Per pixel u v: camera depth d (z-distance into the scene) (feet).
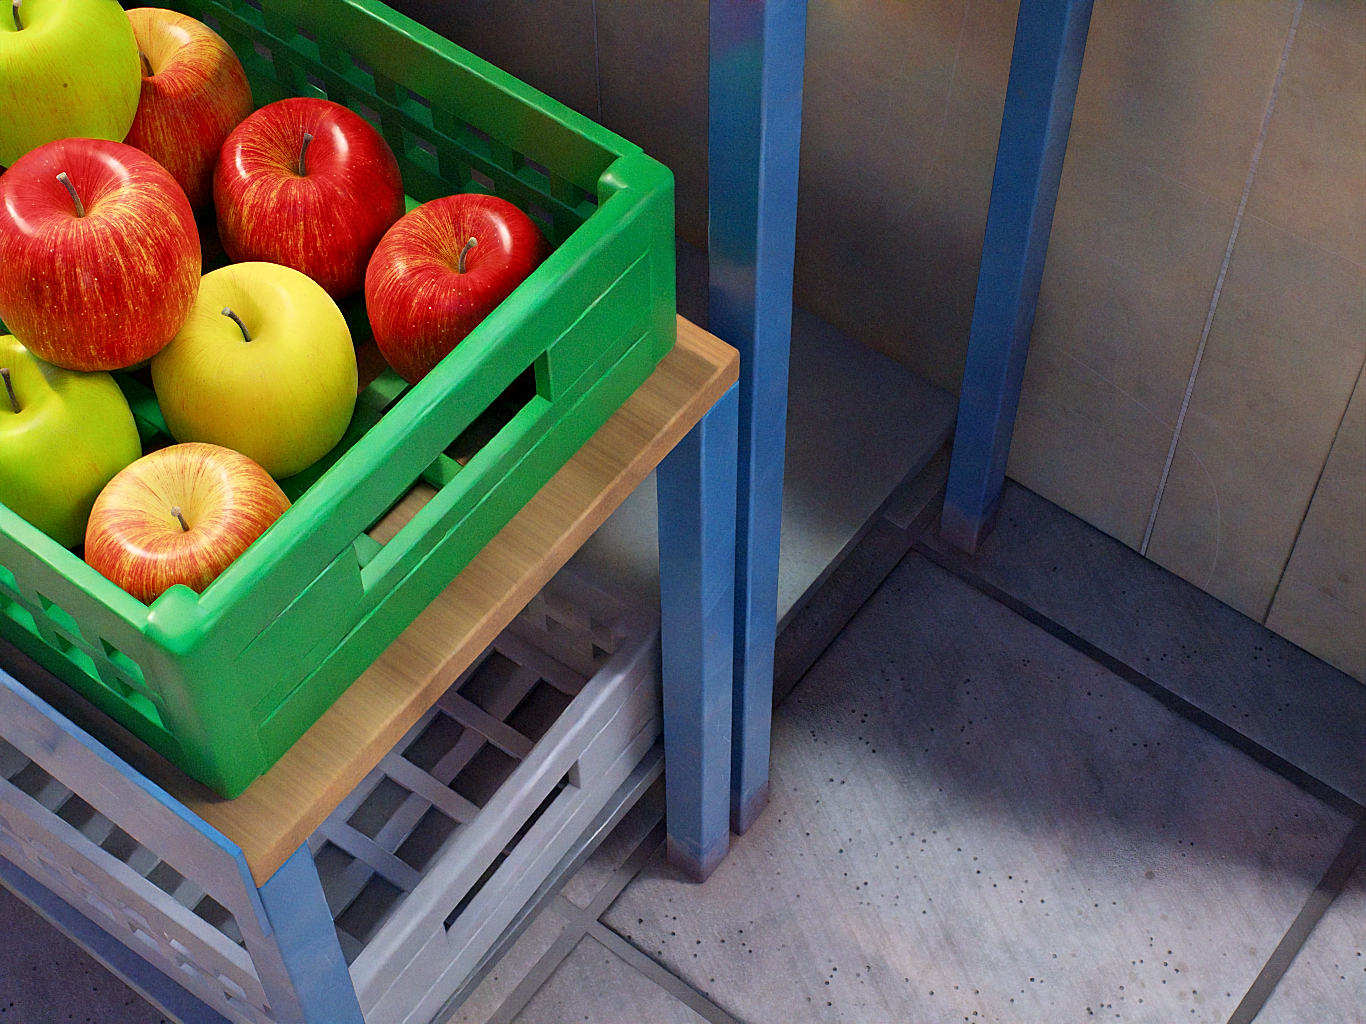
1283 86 3.401
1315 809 4.158
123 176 2.521
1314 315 3.693
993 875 4.085
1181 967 3.987
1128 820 4.146
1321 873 4.087
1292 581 4.209
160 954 3.503
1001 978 3.976
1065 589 4.422
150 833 2.643
